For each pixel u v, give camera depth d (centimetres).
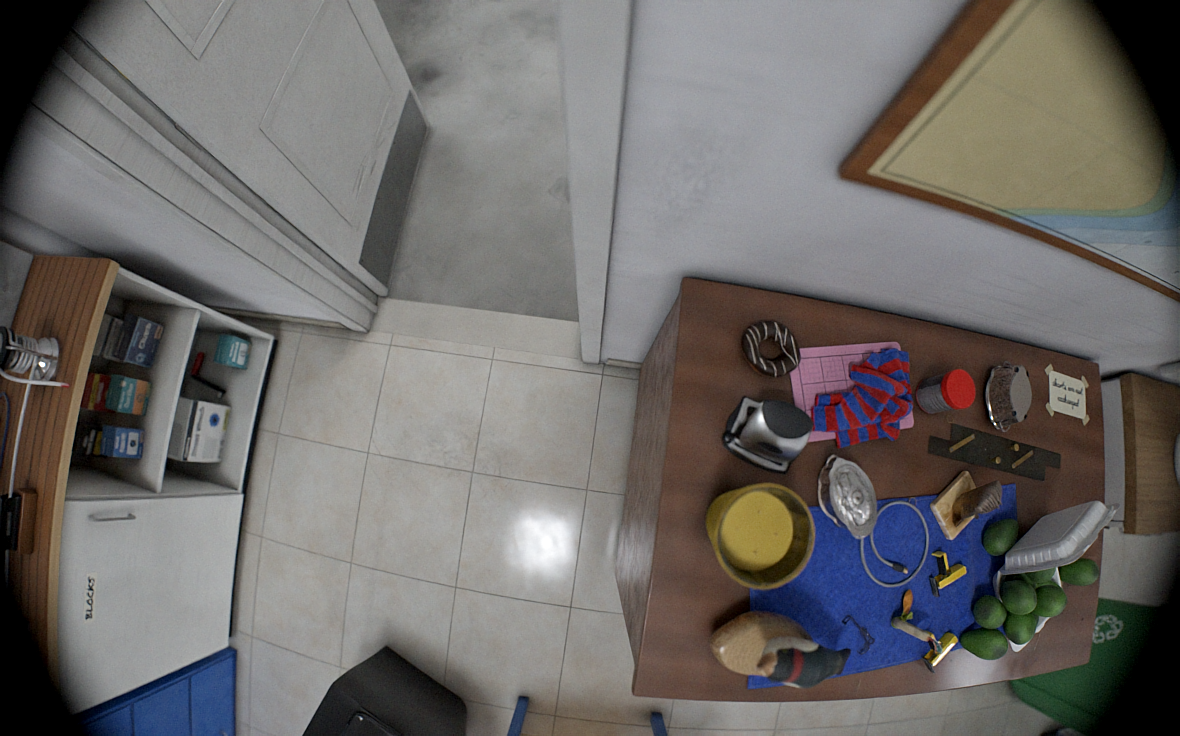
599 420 167.7
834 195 53.3
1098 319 64.2
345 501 160.1
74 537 78.6
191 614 120.8
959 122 33.8
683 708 145.8
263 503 158.9
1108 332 67.7
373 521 158.8
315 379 169.6
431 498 161.0
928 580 71.4
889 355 77.8
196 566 125.2
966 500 68.6
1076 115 27.2
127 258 112.6
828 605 70.9
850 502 67.6
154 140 64.7
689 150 50.7
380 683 119.9
